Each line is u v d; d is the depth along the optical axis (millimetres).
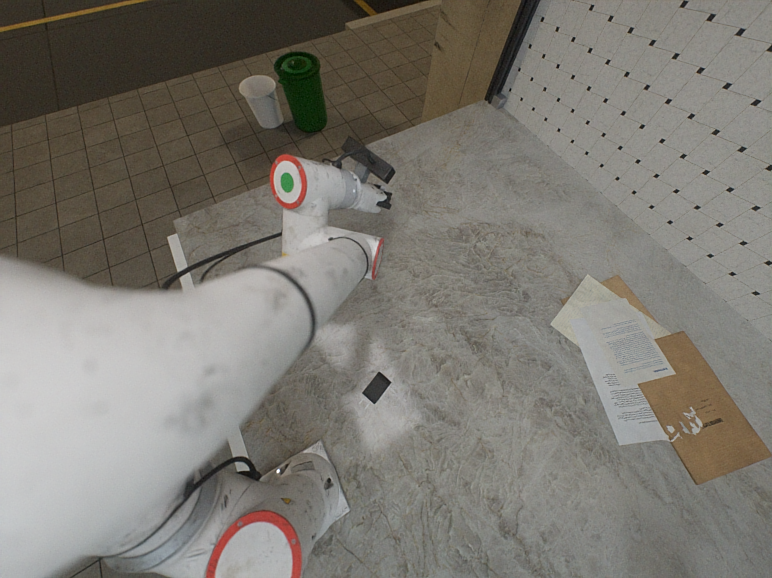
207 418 92
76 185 1800
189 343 92
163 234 1657
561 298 681
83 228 1663
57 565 68
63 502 62
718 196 610
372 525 490
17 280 77
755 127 522
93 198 1758
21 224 1666
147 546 261
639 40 604
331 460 530
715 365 620
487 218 778
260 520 314
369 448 539
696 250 690
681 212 680
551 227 770
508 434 554
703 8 511
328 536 483
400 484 516
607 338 635
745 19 478
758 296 629
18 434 58
